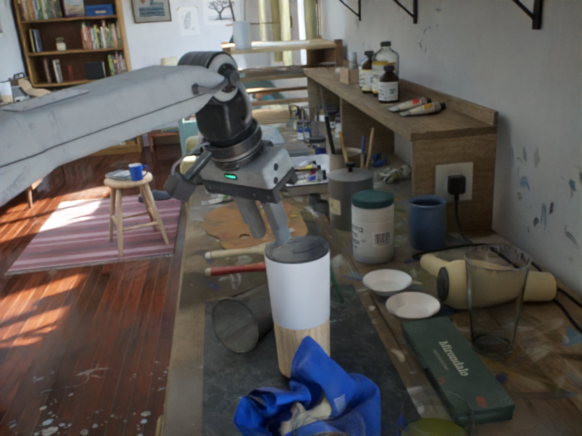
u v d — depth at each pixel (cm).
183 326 98.3
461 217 129.9
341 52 268.3
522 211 122.5
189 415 76.3
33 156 43.3
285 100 275.2
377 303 101.9
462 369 78.3
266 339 92.7
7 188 42.1
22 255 374.2
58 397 231.0
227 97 60.8
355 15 247.9
